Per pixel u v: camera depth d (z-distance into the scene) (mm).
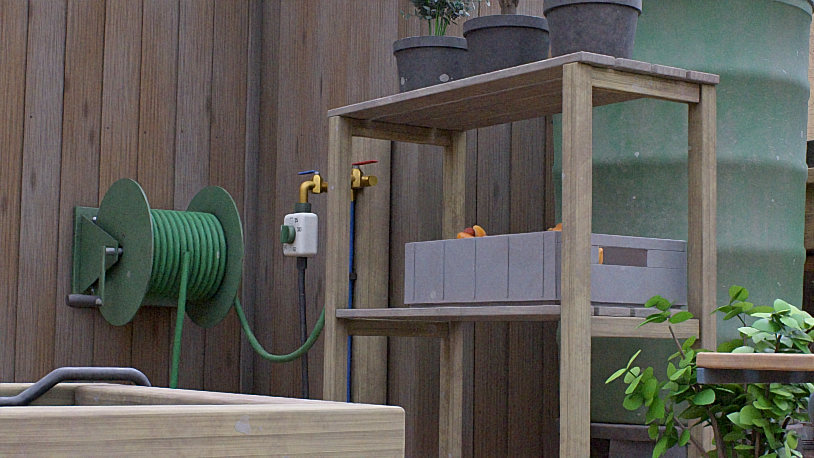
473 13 3359
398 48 2826
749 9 2902
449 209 3008
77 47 3591
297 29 3747
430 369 3232
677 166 2874
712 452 2111
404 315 2626
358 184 3214
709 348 2411
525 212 3420
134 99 3676
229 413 1153
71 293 3540
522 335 3393
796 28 2982
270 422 1173
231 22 3848
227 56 3834
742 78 2888
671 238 2872
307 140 3666
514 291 2384
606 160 2941
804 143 3027
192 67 3773
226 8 3840
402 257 3282
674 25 2892
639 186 2900
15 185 3483
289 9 3783
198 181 3766
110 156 3626
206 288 3446
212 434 1143
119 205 3410
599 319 2280
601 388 2933
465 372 3287
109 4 3645
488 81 2464
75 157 3572
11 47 3495
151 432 1113
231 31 3846
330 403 1301
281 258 3739
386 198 3327
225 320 3788
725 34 2888
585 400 2246
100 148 3613
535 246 2347
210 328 3759
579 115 2272
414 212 3254
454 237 3001
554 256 2307
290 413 1185
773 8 2930
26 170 3497
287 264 3714
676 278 2460
